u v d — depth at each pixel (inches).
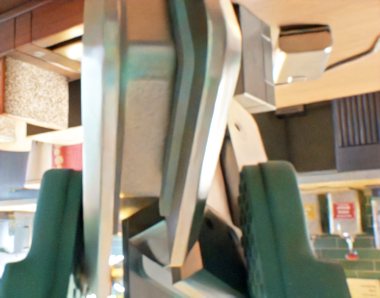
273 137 99.73
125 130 3.73
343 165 76.09
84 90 2.84
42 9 19.15
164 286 4.58
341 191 82.36
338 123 77.39
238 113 6.84
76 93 25.13
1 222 140.19
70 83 25.51
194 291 4.02
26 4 19.83
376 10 20.57
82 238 4.30
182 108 3.16
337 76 28.67
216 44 2.56
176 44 3.25
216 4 2.66
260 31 21.14
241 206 4.60
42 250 4.10
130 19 3.60
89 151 3.12
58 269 3.98
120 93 3.10
